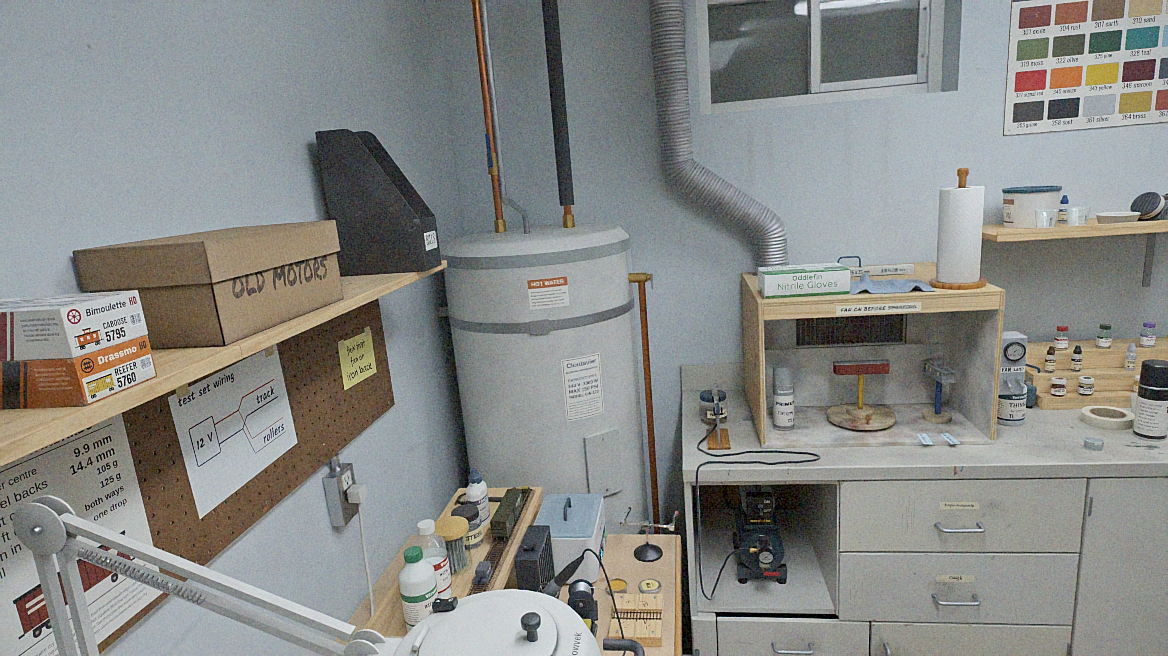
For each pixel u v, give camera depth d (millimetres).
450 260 1760
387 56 1729
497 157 1561
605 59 2067
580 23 2051
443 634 528
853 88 2117
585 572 1435
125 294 655
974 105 1959
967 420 1816
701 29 2128
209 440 997
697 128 2079
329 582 1343
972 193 1593
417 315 1844
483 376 1775
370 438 1542
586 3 2035
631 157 2127
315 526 1303
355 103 1546
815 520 2006
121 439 844
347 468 1372
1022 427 1773
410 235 1331
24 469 720
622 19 2032
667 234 2171
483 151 2187
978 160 1993
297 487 1251
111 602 819
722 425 1953
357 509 1405
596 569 1444
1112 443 1642
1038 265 2042
